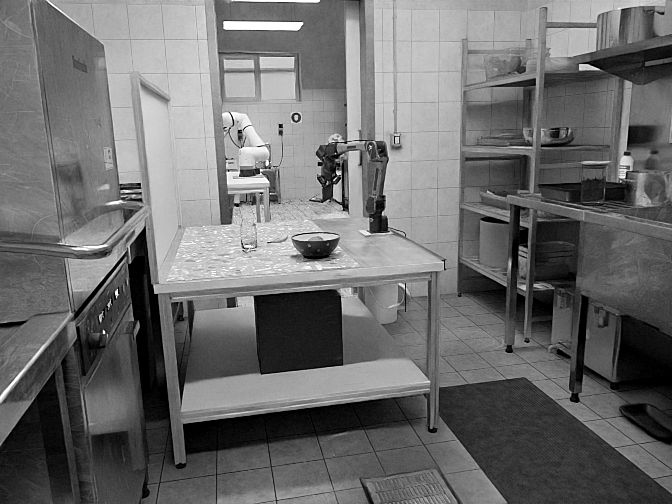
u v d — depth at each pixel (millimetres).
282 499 1880
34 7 978
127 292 1656
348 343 2633
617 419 2333
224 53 9884
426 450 2145
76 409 1111
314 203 9771
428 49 3765
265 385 2216
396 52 3725
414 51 3748
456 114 3900
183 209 3651
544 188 2711
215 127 3579
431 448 2158
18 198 1011
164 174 2528
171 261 2242
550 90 3654
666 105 2707
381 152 2633
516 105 3978
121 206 1658
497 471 1995
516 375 2773
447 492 1886
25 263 1036
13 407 750
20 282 1041
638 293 2027
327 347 2351
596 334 2640
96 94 1426
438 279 2129
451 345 3181
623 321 2488
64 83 1136
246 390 2177
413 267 2086
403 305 3822
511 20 3842
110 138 1566
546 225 3810
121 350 1520
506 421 2336
